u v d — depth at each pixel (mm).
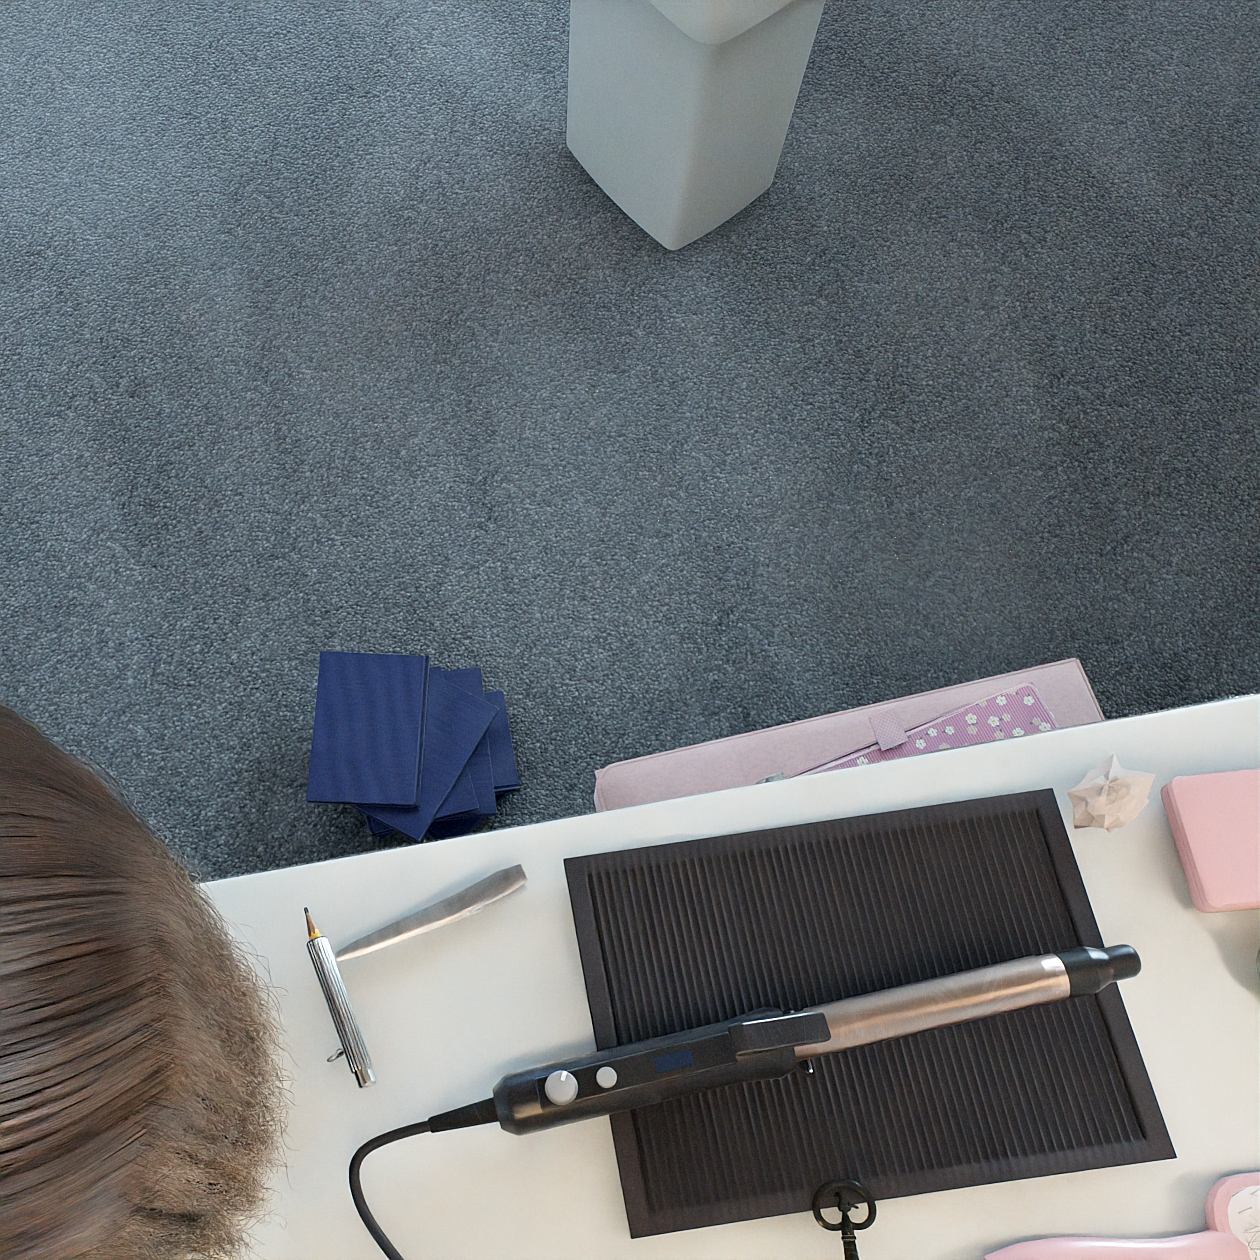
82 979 364
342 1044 711
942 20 2002
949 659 1655
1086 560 1705
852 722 1129
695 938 741
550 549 1702
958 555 1706
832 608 1678
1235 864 745
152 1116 407
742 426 1769
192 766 1593
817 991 732
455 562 1694
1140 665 1655
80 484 1723
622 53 1682
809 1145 704
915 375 1798
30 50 1957
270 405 1769
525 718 1621
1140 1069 719
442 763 1529
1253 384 1795
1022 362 1806
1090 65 1974
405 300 1829
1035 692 990
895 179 1907
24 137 1906
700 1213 689
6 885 344
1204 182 1905
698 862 757
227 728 1610
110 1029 379
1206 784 761
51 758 412
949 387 1792
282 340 1804
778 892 750
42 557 1686
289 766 1595
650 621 1669
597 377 1792
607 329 1818
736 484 1738
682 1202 691
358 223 1871
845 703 1633
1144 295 1843
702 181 1764
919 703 1138
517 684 1636
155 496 1719
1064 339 1819
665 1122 705
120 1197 397
